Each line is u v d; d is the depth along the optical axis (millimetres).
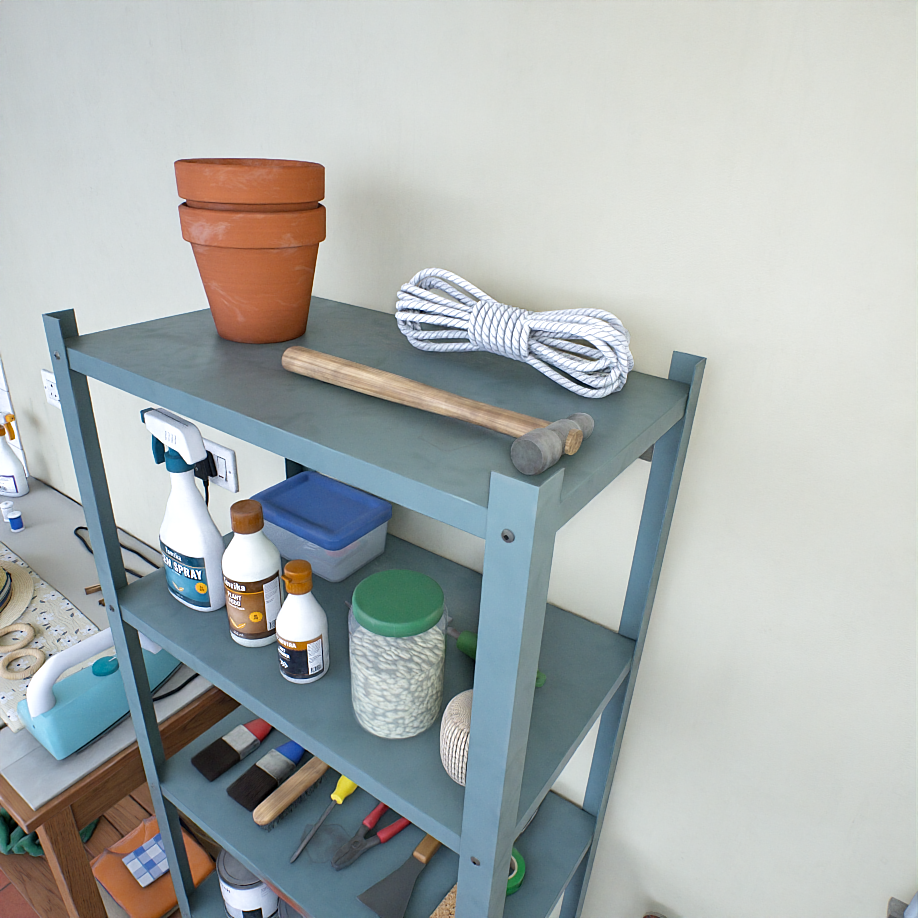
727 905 918
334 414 578
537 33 672
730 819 865
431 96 762
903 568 645
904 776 712
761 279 633
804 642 728
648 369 727
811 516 680
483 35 704
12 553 1473
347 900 868
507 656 480
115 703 1065
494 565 458
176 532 818
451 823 610
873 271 578
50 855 1024
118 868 1459
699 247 655
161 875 1454
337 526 916
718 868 905
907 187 544
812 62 552
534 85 692
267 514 938
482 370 703
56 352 716
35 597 1344
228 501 1288
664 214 663
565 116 685
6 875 1476
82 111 1145
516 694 493
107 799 1081
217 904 1173
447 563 979
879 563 656
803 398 647
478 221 783
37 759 1007
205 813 968
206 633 819
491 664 493
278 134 910
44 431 1672
